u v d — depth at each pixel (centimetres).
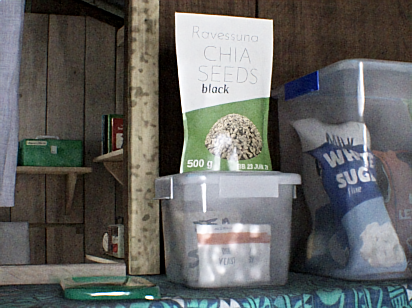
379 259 101.1
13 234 379.9
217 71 98.1
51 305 74.0
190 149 97.5
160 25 118.5
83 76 410.9
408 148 135.5
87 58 412.2
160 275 111.5
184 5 120.3
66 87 406.7
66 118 405.6
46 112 403.5
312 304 84.2
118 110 417.4
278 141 125.1
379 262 101.1
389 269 105.3
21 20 121.8
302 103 127.4
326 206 113.3
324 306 84.8
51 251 397.1
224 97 97.9
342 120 130.3
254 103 99.3
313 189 115.1
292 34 127.6
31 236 393.7
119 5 420.6
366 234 101.0
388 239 101.8
